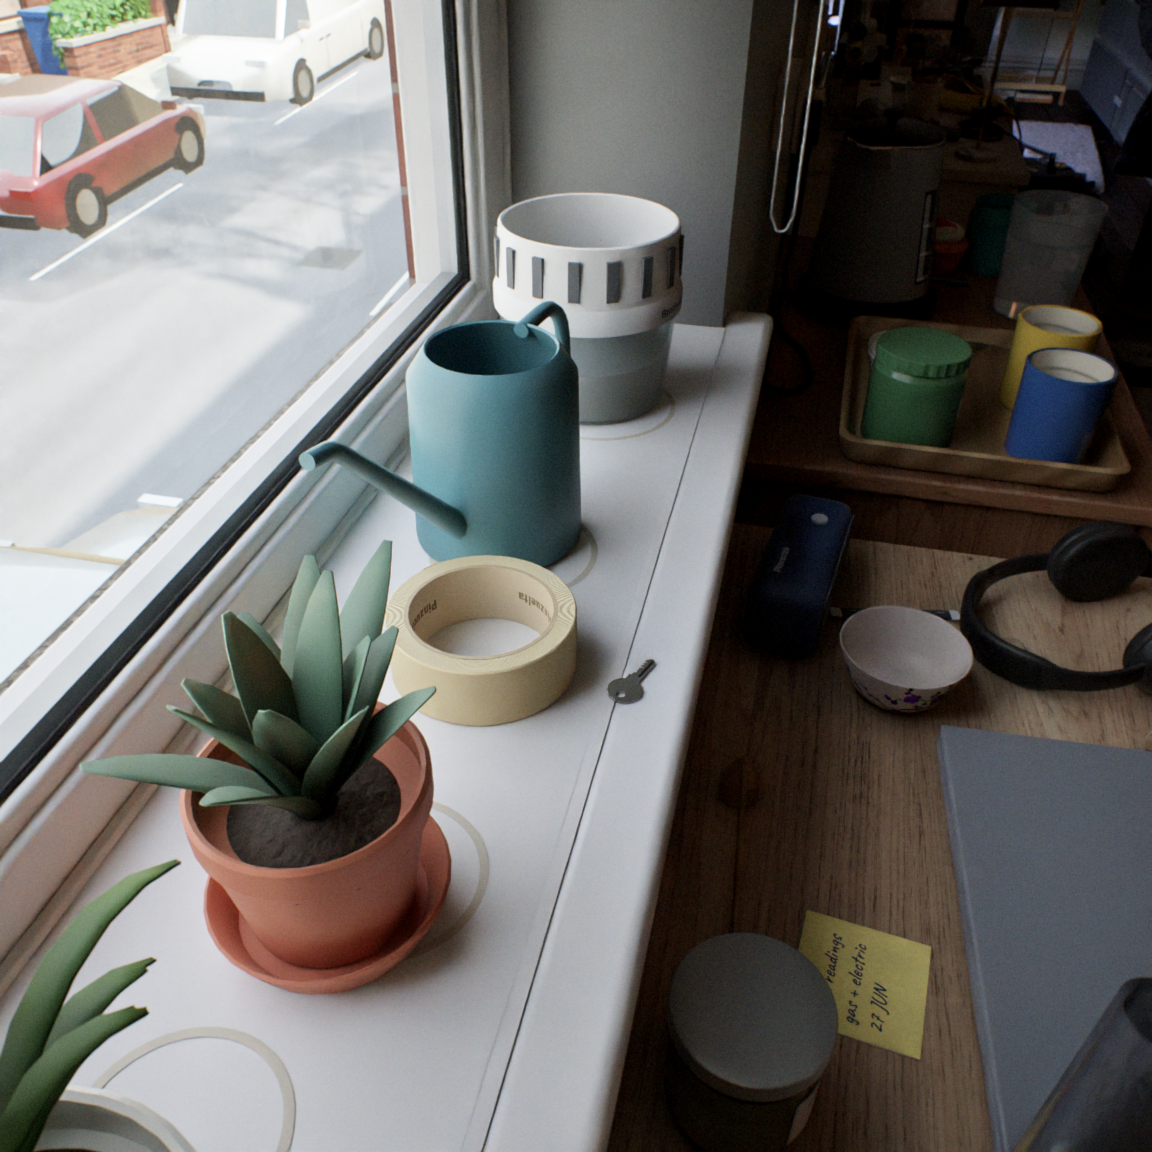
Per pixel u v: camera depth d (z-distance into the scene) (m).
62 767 0.433
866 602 0.901
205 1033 0.384
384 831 0.384
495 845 0.456
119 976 0.234
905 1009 0.590
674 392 0.821
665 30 0.801
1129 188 4.586
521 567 0.564
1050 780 0.704
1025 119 5.674
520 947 0.415
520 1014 0.392
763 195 1.309
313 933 0.377
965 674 0.750
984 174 2.004
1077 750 0.727
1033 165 3.658
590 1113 0.362
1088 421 0.955
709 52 0.803
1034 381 0.957
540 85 0.846
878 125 1.217
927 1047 0.573
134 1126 0.260
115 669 0.471
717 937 0.528
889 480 1.000
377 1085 0.369
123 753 0.462
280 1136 0.354
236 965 0.384
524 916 0.427
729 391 0.824
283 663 0.381
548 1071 0.374
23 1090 0.197
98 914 0.224
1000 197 1.455
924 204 1.221
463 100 0.798
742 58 0.800
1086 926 0.610
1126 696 0.807
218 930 0.399
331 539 0.640
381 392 0.713
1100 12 6.056
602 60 0.824
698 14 0.790
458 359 0.632
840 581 0.925
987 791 0.695
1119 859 0.650
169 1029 0.385
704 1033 0.486
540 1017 0.391
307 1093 0.366
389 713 0.374
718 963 0.516
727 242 0.886
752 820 0.702
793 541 0.855
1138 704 0.799
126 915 0.425
